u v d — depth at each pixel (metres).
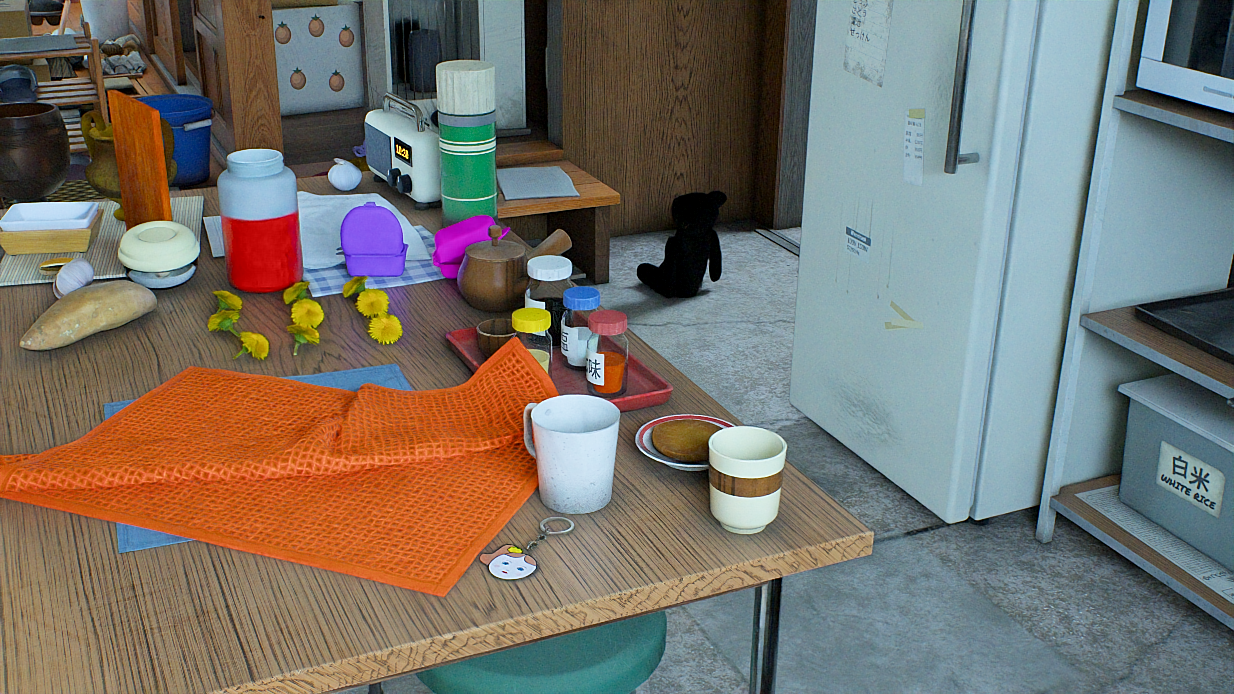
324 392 1.440
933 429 2.492
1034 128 2.236
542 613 1.080
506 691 1.414
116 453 1.284
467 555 1.146
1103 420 2.567
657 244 4.080
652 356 1.550
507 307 1.663
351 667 1.023
